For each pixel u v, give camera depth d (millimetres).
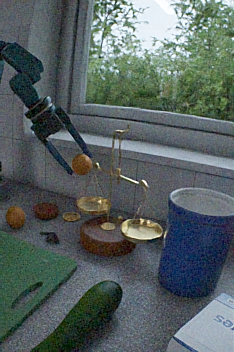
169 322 366
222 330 273
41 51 814
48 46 838
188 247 398
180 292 423
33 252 500
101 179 754
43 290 399
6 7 758
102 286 367
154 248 577
